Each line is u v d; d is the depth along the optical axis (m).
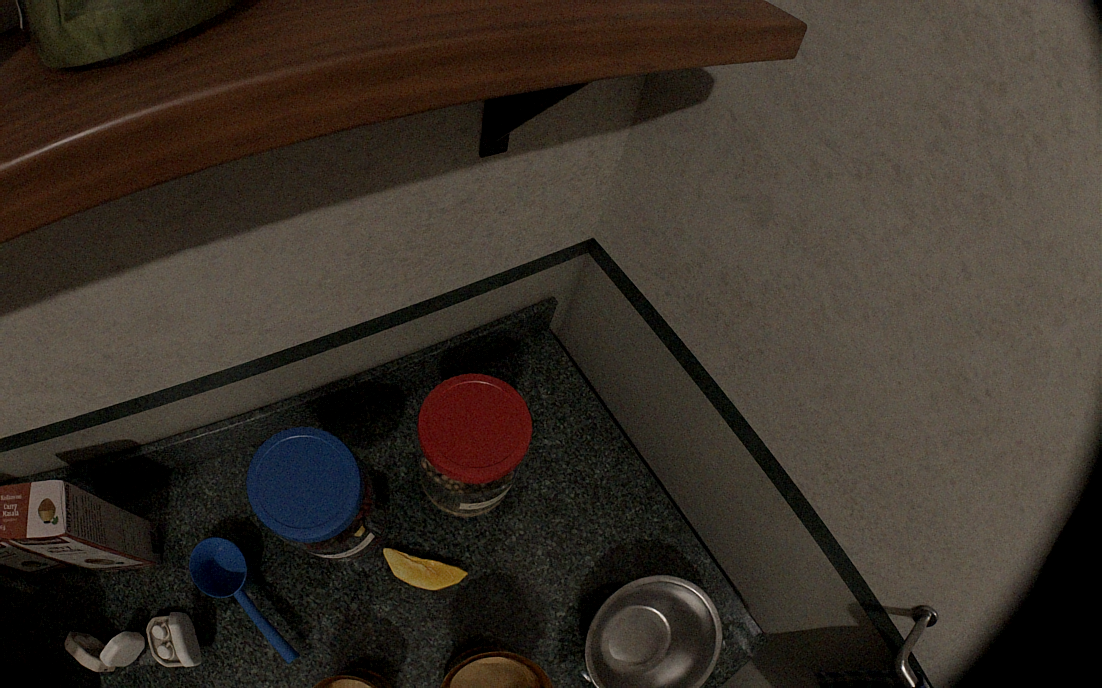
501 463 0.368
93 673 0.249
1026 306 0.157
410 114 0.132
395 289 0.469
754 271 0.380
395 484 0.514
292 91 0.108
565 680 0.355
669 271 0.485
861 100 0.247
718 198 0.397
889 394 0.267
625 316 0.581
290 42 0.114
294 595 0.399
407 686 0.341
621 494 0.522
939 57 0.184
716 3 0.188
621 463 0.552
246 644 0.344
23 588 0.286
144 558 0.353
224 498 0.465
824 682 0.275
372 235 0.401
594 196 0.532
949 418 0.216
